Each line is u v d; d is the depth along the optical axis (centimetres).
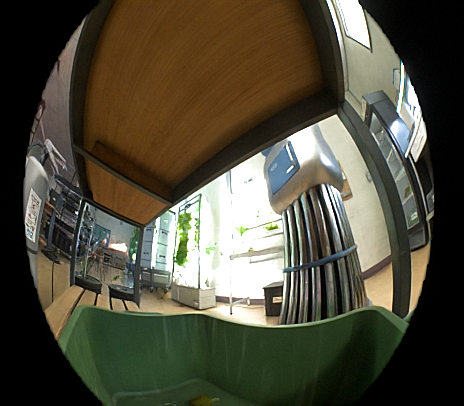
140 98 22.2
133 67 15.4
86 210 211.8
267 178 60.8
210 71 20.9
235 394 10.1
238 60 19.2
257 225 200.9
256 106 28.1
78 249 158.3
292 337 11.4
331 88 17.1
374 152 10.7
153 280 224.8
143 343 11.8
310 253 34.8
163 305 146.6
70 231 113.5
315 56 15.0
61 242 82.1
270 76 21.6
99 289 45.6
